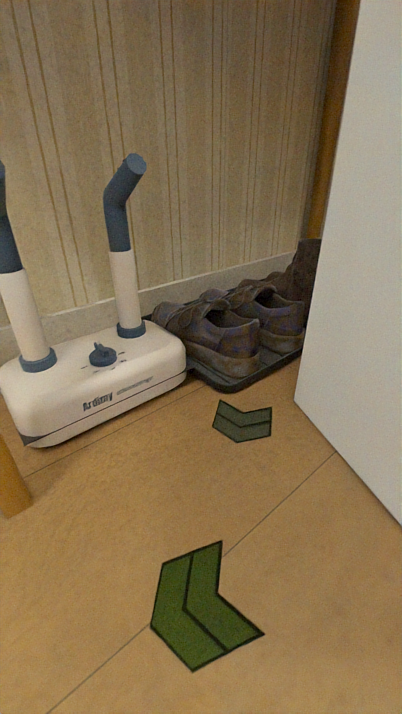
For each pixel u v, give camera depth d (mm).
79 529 280
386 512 290
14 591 238
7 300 329
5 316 483
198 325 491
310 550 262
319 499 303
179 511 295
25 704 184
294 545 266
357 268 277
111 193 343
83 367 378
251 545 267
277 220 796
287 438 372
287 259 868
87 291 552
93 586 241
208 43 513
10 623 220
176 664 201
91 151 469
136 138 502
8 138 401
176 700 186
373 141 238
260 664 200
